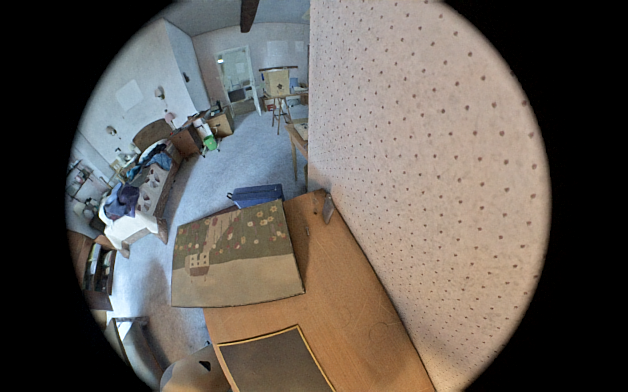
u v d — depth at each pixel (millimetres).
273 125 2516
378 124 192
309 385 154
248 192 1010
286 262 308
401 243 235
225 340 219
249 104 3980
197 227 349
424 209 165
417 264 198
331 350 226
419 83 92
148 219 824
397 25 55
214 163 1792
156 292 666
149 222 833
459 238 111
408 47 69
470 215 92
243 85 4060
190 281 250
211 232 343
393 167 202
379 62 119
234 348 207
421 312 188
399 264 252
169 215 1219
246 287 266
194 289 240
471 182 84
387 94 144
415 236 195
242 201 996
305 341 242
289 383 156
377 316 276
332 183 465
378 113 180
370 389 128
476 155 69
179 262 275
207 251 308
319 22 137
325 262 382
